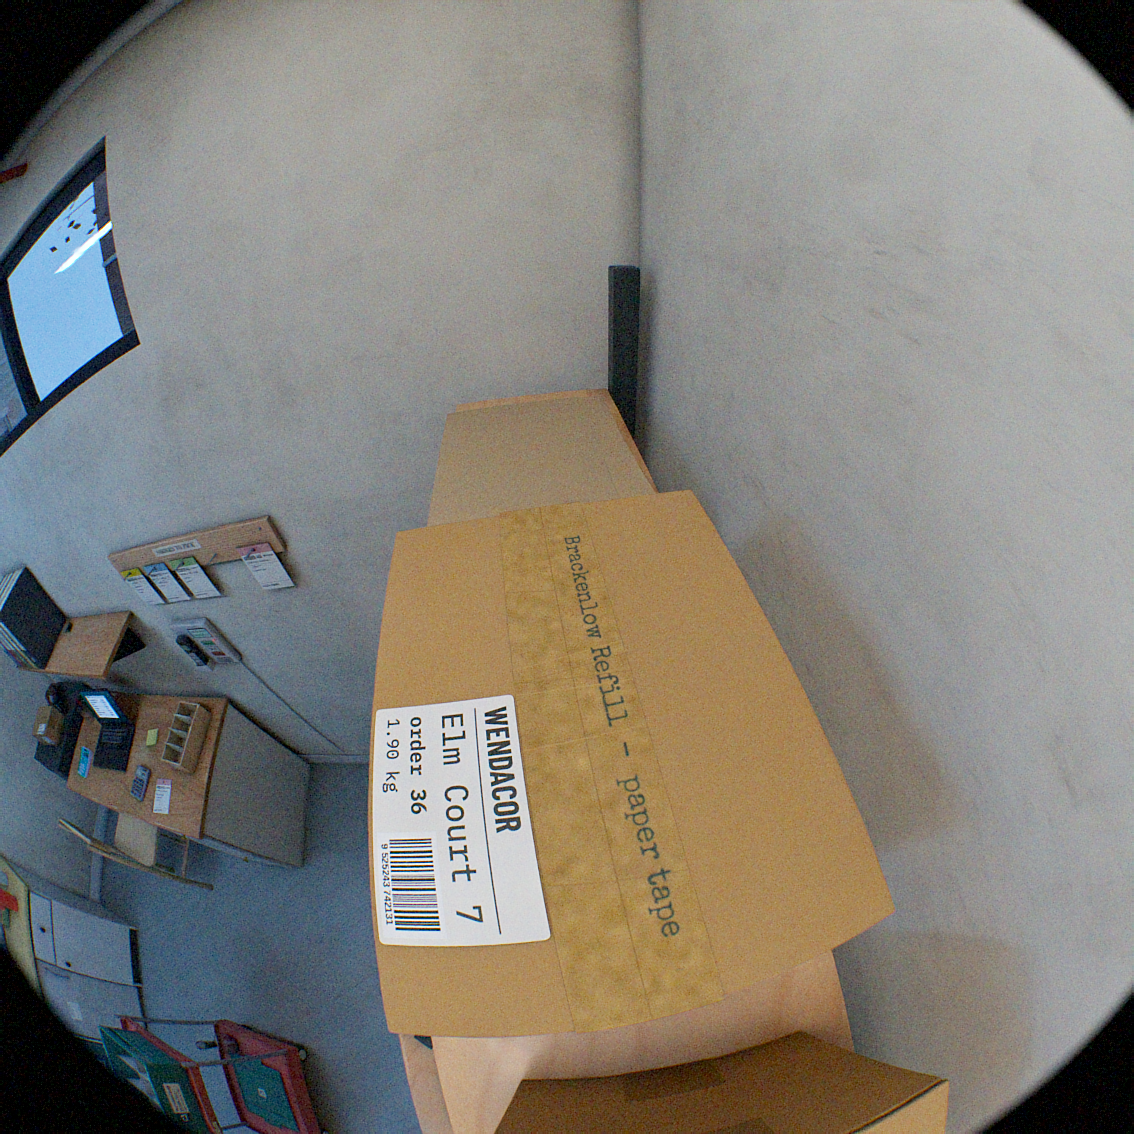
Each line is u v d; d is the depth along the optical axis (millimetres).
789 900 108
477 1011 83
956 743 159
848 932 94
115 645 789
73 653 730
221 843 970
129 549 736
